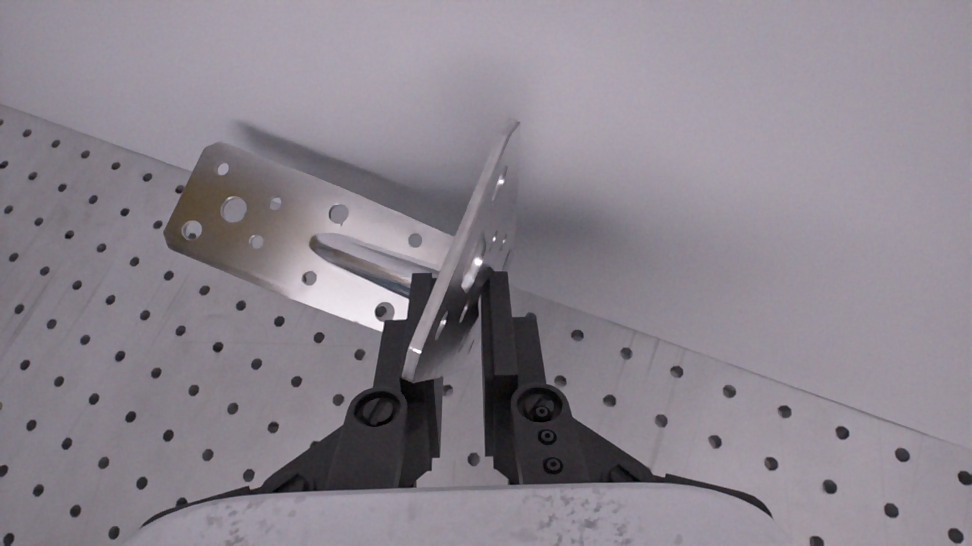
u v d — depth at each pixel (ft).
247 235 0.710
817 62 0.341
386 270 0.685
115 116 1.026
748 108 0.397
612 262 0.737
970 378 0.636
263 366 1.017
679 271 0.682
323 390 0.990
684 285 0.713
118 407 1.022
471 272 0.384
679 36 0.364
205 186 0.721
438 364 0.367
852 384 0.793
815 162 0.420
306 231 0.708
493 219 0.357
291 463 0.374
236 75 0.674
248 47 0.600
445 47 0.469
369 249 0.699
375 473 0.348
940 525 0.820
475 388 0.961
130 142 1.151
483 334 0.442
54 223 1.172
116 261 1.125
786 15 0.321
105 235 1.148
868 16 0.303
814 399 0.895
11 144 1.257
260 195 0.717
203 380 1.021
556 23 0.396
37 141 1.251
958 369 0.628
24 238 1.168
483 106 0.526
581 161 0.545
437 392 0.448
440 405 0.484
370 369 0.993
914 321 0.571
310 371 1.004
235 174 0.722
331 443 0.387
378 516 0.273
